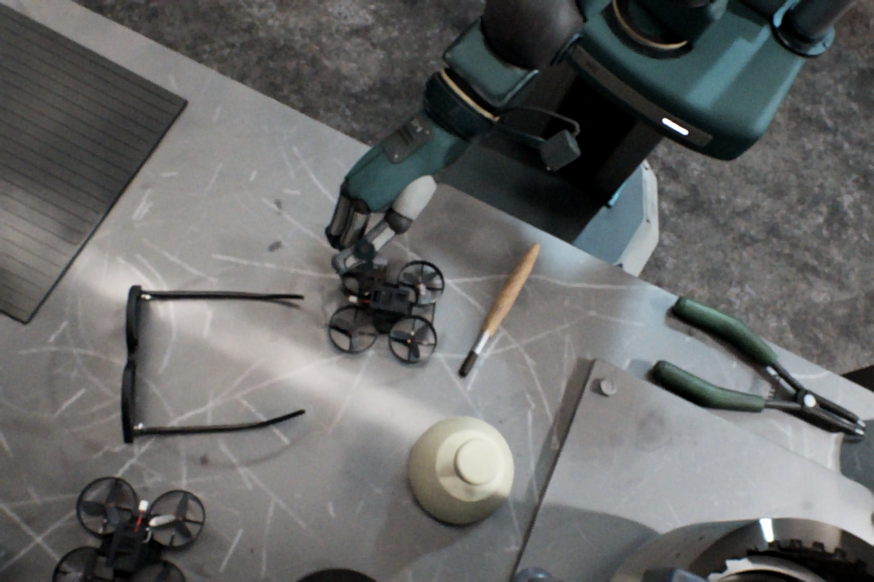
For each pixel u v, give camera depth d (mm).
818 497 765
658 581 410
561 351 770
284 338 720
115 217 722
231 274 728
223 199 748
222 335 710
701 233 1901
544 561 695
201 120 767
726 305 1855
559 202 1556
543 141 586
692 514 735
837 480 775
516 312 773
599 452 735
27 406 660
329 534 677
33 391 664
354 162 787
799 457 774
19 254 691
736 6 1025
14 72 739
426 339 747
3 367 665
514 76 589
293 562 665
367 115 1816
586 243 1540
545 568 693
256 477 679
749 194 1963
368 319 726
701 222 1910
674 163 1946
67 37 760
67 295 693
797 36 1014
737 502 747
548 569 694
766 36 1020
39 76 743
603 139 1426
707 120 969
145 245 720
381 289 717
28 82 739
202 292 710
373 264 667
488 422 735
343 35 1867
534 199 1547
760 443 770
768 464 765
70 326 686
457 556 693
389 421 717
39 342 677
